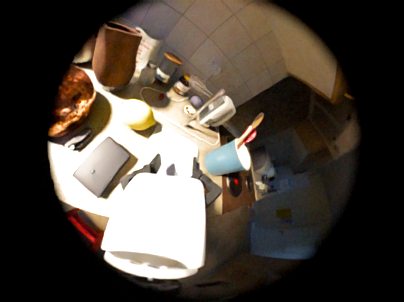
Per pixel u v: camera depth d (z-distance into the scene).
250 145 0.943
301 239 0.774
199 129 0.404
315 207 0.984
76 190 0.054
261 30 0.159
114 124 0.154
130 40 0.079
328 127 0.264
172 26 0.171
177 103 0.359
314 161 0.599
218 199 0.318
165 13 0.117
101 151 0.108
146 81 0.240
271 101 0.455
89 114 0.100
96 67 0.076
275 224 1.550
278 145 0.912
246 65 0.312
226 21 0.157
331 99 0.110
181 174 0.234
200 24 0.173
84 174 0.072
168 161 0.221
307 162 0.606
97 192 0.081
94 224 0.256
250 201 0.536
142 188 0.075
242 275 0.477
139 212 0.051
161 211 0.058
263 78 0.349
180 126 0.317
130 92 0.207
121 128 0.167
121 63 0.109
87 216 0.243
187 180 0.106
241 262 0.788
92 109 0.106
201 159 0.339
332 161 0.716
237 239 1.351
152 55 0.202
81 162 0.078
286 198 1.713
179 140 0.275
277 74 0.308
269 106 0.490
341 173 0.476
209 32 0.203
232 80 0.391
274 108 0.495
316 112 0.342
